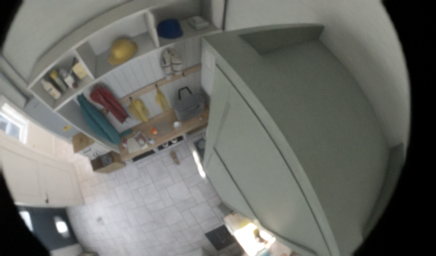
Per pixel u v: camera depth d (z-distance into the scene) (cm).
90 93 101.1
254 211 50.3
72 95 71.2
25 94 54.6
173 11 95.6
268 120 15.8
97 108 131.8
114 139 145.7
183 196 194.2
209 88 177.8
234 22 86.8
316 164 12.2
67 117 83.8
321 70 29.9
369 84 24.6
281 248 81.3
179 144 234.2
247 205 53.9
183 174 211.3
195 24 93.7
